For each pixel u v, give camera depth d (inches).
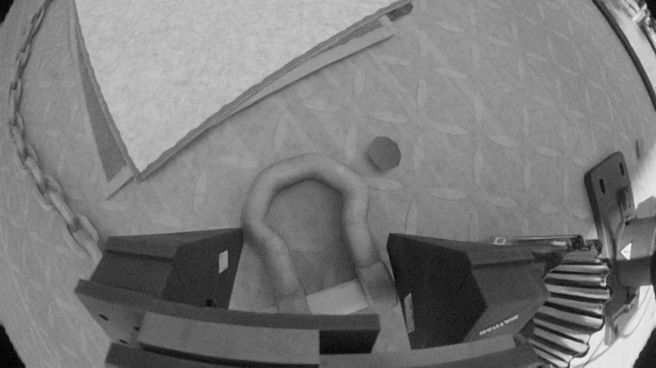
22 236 6.55
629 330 6.86
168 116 7.13
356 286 6.17
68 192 7.00
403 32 8.38
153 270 2.82
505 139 7.93
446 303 3.65
